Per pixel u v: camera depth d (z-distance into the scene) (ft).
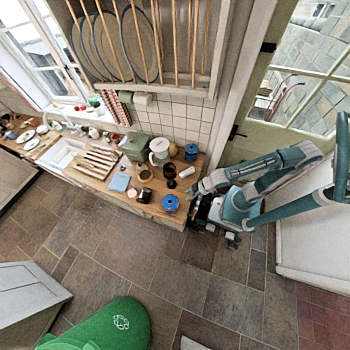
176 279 4.104
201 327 3.318
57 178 6.825
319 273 2.642
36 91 4.246
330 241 2.650
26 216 5.561
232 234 3.711
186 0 1.218
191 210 5.523
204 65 1.735
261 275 3.968
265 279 3.896
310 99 2.138
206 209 5.506
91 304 3.710
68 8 1.182
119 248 4.748
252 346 2.982
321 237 2.901
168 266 4.352
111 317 2.571
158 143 2.582
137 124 3.424
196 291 3.868
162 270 4.284
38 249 4.708
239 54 1.495
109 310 2.849
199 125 2.748
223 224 3.734
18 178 5.872
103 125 4.021
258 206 2.773
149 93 2.283
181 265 4.352
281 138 3.033
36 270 4.052
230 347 3.012
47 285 3.669
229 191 3.035
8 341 2.169
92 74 1.631
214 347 3.038
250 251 4.446
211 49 1.538
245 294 3.709
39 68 3.589
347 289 1.998
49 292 3.470
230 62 1.617
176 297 3.800
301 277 3.001
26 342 2.542
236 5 1.150
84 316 3.522
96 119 3.782
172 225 4.001
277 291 3.659
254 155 3.912
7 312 2.345
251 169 1.409
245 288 3.803
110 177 3.161
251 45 1.339
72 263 4.435
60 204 5.890
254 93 2.466
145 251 4.672
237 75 1.667
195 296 3.788
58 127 4.325
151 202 2.753
